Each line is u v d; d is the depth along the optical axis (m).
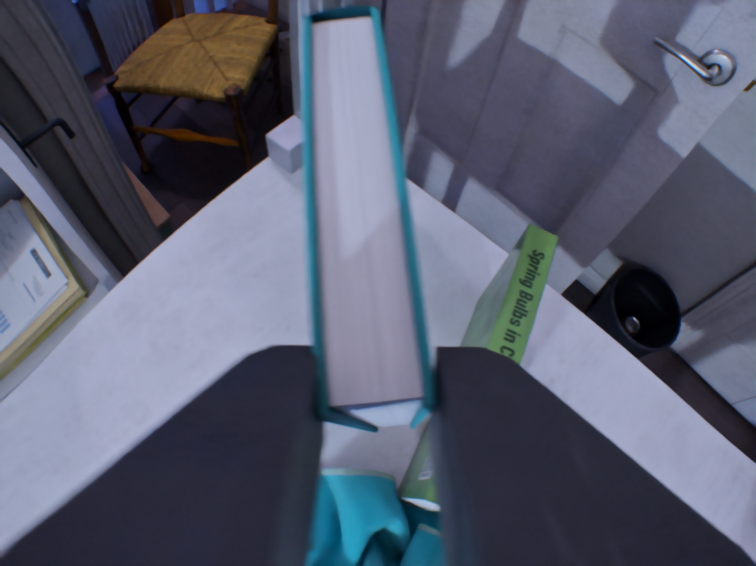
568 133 0.952
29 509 0.284
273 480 0.057
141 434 0.329
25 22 0.446
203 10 3.351
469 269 0.429
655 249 1.161
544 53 0.851
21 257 0.503
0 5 0.422
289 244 0.421
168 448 0.061
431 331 0.397
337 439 0.349
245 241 0.418
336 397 0.090
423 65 1.132
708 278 1.067
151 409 0.340
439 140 1.293
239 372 0.084
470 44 0.975
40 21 0.457
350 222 0.104
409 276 0.096
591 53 0.774
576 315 0.418
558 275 1.294
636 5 0.630
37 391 0.328
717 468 0.356
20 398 0.322
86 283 0.531
